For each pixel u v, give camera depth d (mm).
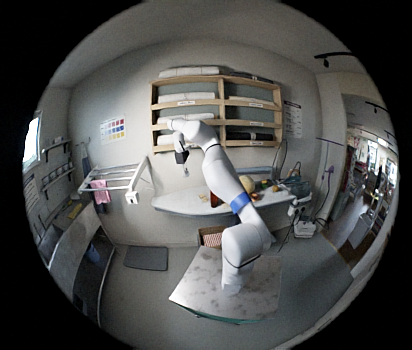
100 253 925
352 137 3916
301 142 1257
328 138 1162
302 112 1119
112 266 964
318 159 1396
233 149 1179
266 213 1538
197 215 859
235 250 223
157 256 1300
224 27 475
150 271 1087
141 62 702
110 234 1335
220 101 882
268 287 319
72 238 436
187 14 241
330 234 1238
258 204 886
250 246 226
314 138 1266
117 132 932
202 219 1410
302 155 1323
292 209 1008
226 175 334
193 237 1498
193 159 1159
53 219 368
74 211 638
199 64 831
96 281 503
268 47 716
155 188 1200
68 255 276
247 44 748
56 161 550
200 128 449
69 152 775
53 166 490
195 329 430
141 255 1265
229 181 327
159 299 742
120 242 1388
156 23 272
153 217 1315
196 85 906
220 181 333
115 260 1080
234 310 246
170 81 792
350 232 998
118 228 1312
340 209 1403
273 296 269
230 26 450
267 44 658
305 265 958
